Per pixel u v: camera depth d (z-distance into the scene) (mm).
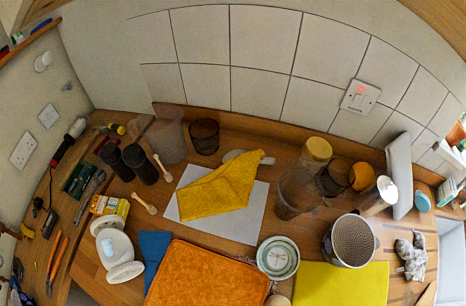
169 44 354
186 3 264
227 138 530
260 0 236
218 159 484
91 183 417
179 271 307
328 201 402
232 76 398
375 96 298
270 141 523
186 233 365
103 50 393
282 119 465
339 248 327
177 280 296
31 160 372
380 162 446
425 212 351
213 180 431
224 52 348
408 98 259
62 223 347
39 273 227
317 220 378
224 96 457
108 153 345
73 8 228
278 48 307
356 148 442
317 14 225
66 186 397
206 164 474
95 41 361
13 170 275
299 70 334
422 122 278
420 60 176
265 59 337
